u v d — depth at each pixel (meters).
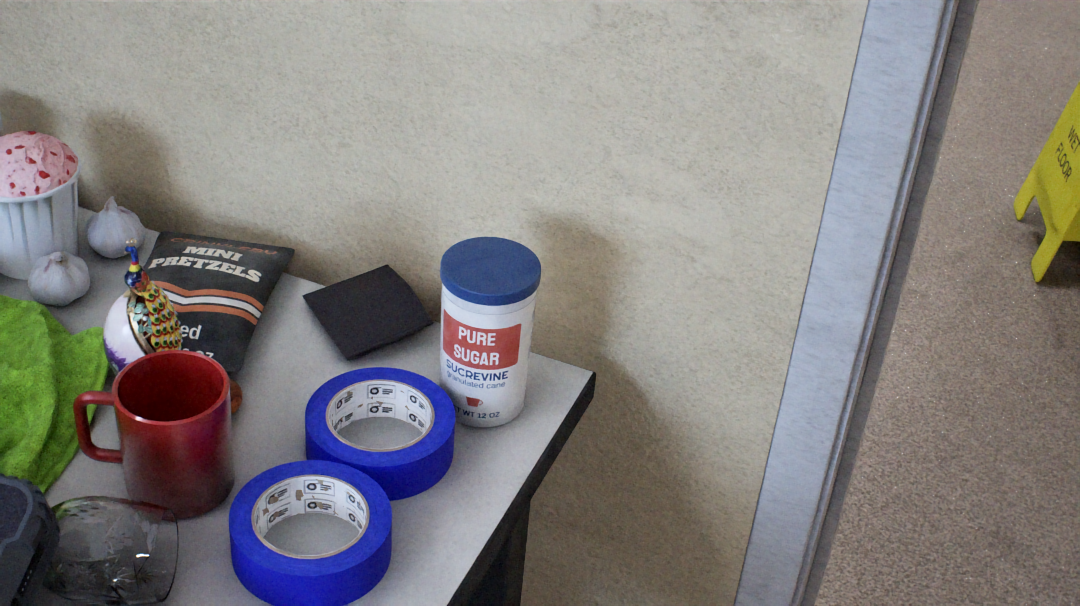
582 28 1.106
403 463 1.078
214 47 1.248
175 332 1.083
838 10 1.021
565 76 1.134
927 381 2.459
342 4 1.175
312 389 1.189
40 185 1.217
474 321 1.104
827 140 1.079
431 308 1.314
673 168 1.142
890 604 2.048
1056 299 2.685
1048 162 2.790
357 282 1.279
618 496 1.352
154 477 1.033
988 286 2.699
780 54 1.056
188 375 1.076
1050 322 2.625
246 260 1.267
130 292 1.063
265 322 1.253
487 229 1.242
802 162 1.096
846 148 1.076
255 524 1.016
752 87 1.079
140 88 1.305
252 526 1.015
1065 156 2.715
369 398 1.157
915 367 2.486
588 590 1.435
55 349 1.182
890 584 2.079
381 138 1.233
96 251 1.292
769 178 1.114
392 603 1.017
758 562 1.331
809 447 1.239
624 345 1.254
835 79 1.050
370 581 1.018
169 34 1.259
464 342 1.120
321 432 1.097
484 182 1.217
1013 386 2.467
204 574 1.022
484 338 1.112
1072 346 2.572
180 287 1.220
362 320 1.237
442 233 1.263
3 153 1.222
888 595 2.062
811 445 1.237
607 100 1.131
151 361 1.060
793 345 1.190
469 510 1.096
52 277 1.221
